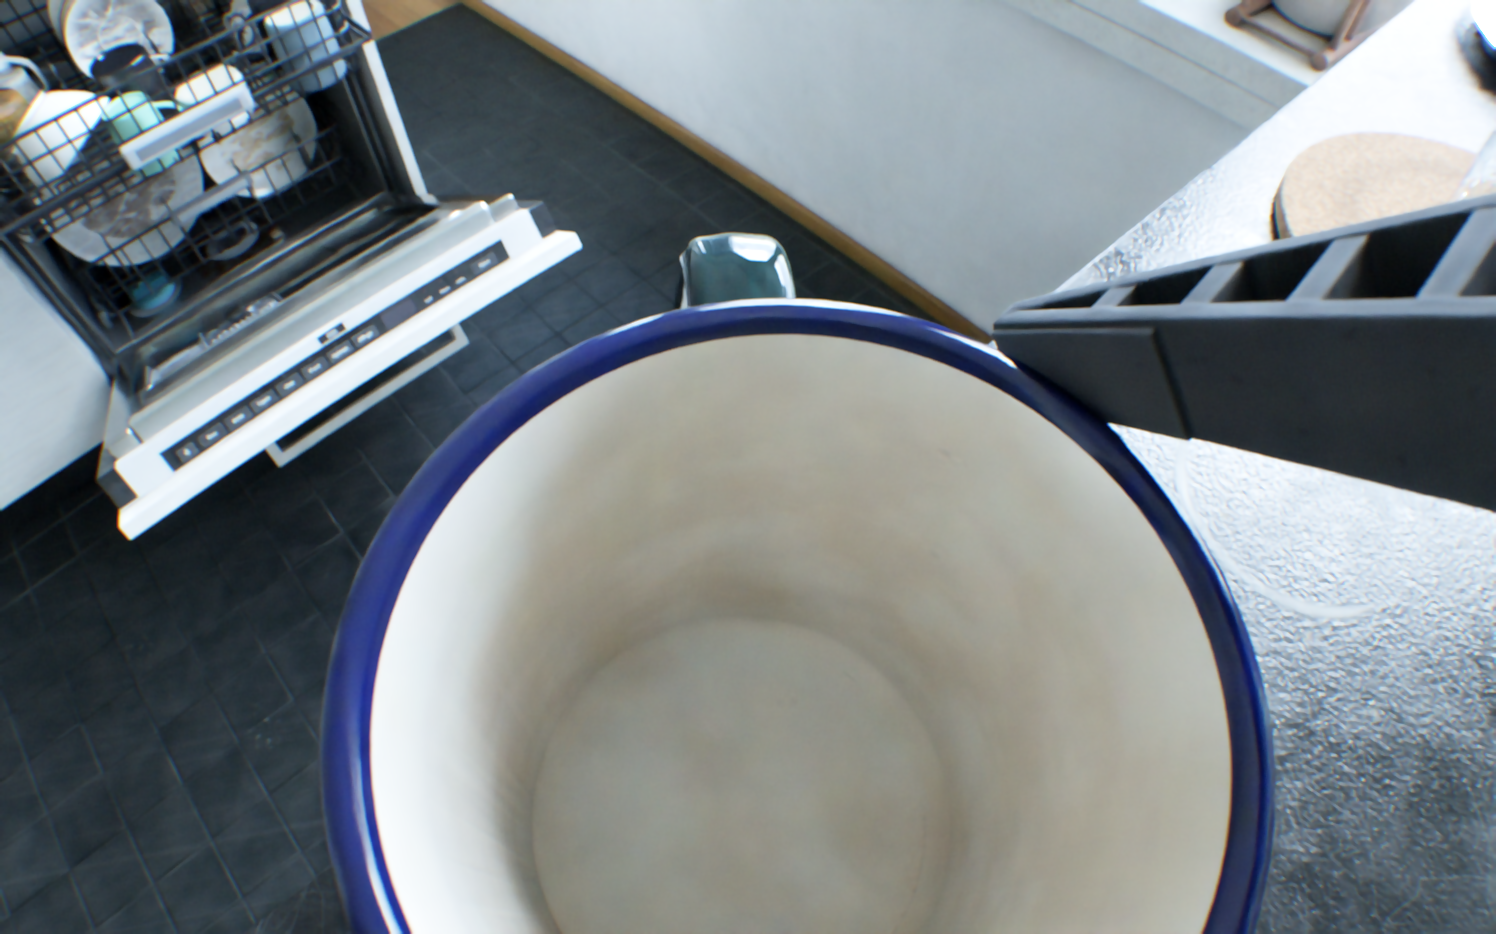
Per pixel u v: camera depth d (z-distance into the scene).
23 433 1.224
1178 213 0.397
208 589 1.305
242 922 1.041
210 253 1.480
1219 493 0.313
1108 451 0.085
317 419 1.480
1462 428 0.057
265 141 1.429
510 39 2.135
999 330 0.093
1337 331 0.061
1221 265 0.075
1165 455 0.323
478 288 0.990
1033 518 0.096
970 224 1.376
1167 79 0.947
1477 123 0.447
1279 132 0.435
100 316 1.338
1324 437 0.068
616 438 0.093
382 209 1.467
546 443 0.086
